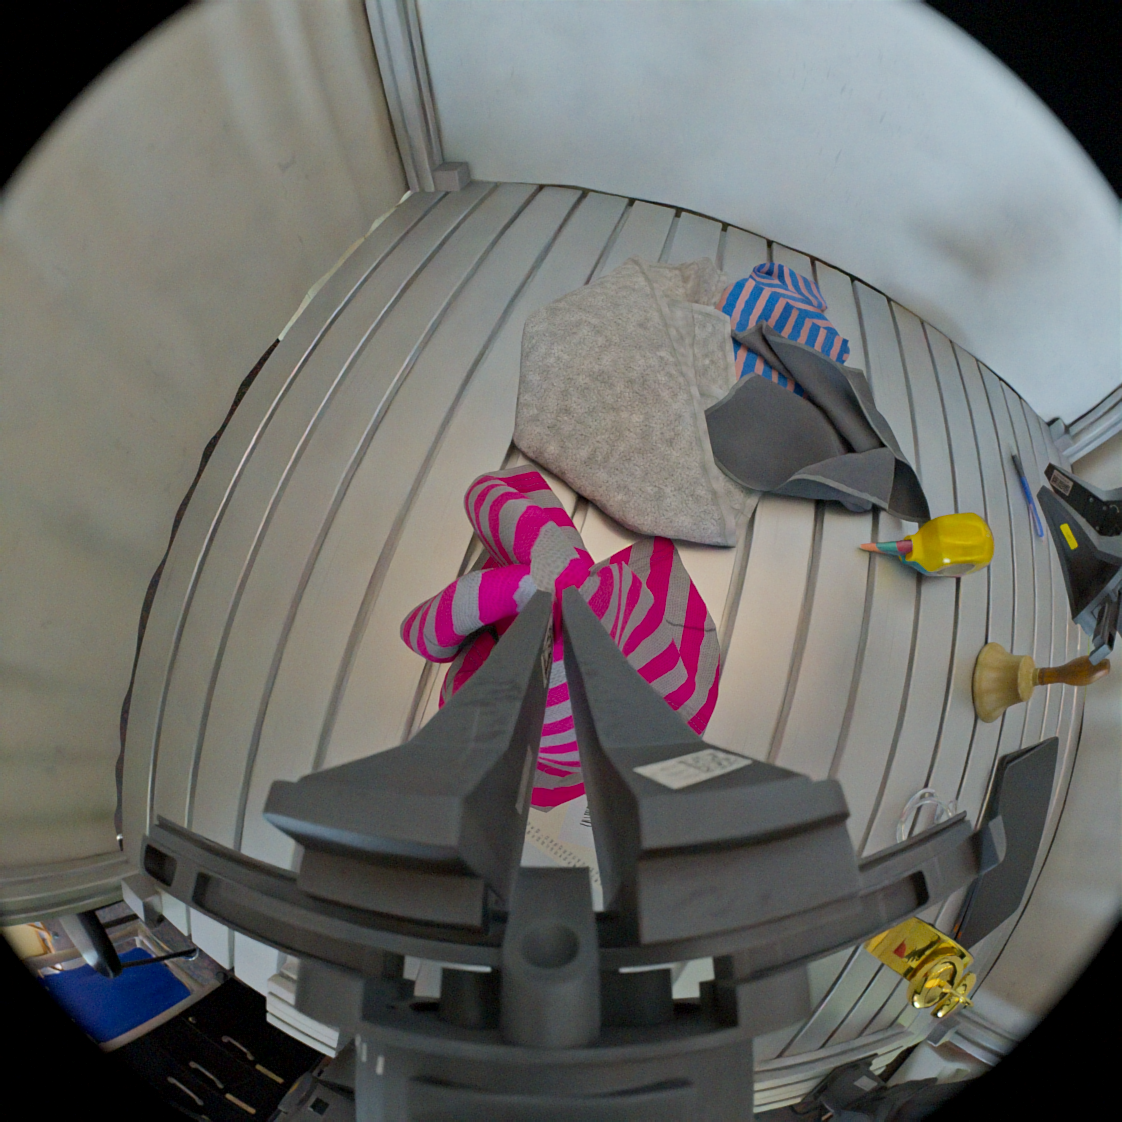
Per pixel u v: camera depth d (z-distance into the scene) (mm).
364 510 315
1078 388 255
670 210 419
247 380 1347
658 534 289
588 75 260
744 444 324
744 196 367
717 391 310
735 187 361
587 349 302
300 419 339
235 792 255
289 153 233
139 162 93
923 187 220
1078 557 121
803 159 279
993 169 119
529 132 356
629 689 76
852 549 305
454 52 234
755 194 357
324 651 287
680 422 297
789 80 184
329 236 365
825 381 322
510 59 245
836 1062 130
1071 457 333
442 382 344
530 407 307
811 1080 123
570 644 92
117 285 153
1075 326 189
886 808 248
